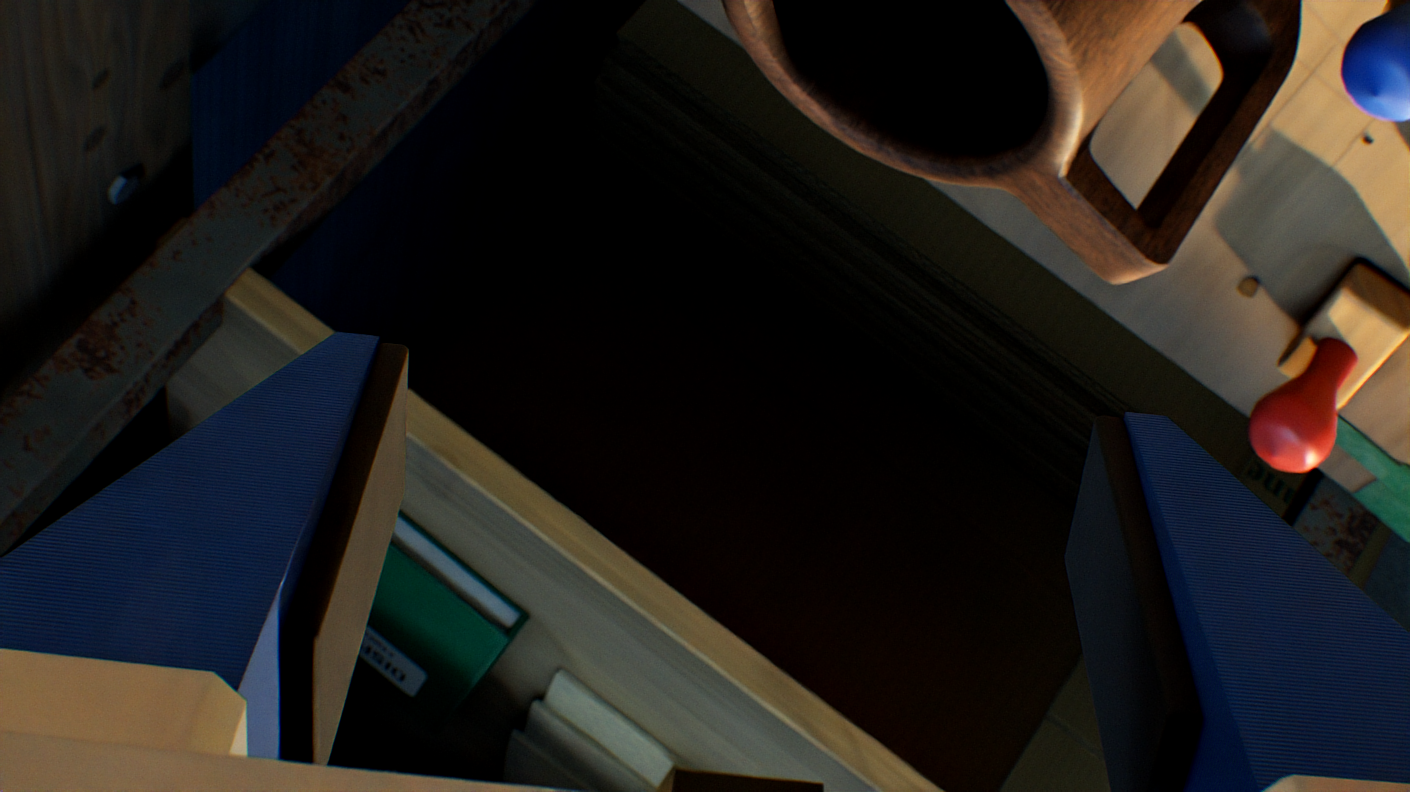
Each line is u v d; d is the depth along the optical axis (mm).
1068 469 1214
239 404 128
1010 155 561
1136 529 129
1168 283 846
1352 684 112
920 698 1179
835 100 589
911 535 1229
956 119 589
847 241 1173
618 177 1296
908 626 1199
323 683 115
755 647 1165
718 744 930
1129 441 139
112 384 857
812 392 1259
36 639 102
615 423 1210
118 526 113
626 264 1266
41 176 847
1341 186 748
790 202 1178
